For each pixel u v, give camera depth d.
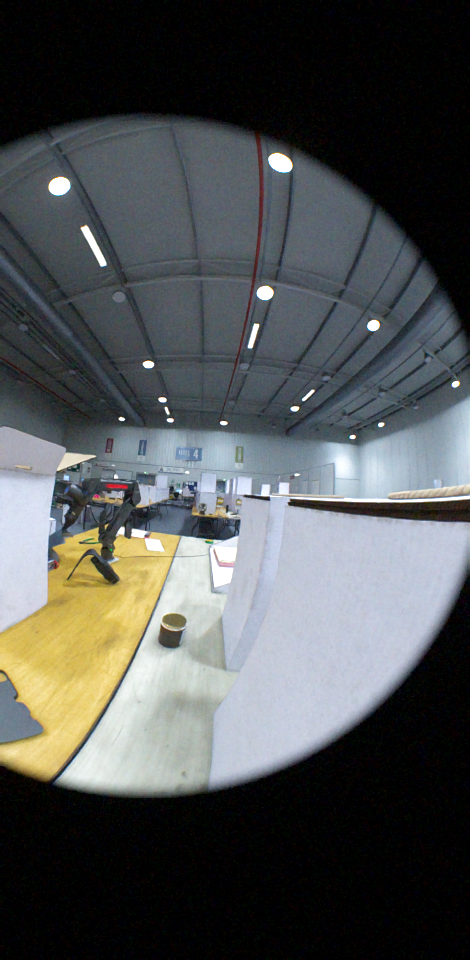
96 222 3.329
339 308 4.223
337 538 0.092
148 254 4.724
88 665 0.255
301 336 6.839
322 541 0.109
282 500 0.296
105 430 21.684
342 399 8.029
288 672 0.071
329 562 0.093
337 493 14.149
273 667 0.094
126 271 5.373
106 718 0.123
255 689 0.093
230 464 17.782
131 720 0.125
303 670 0.057
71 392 17.297
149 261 5.037
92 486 0.860
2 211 1.823
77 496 0.820
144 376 13.912
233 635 0.302
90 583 0.647
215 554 1.091
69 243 4.065
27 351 10.985
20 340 9.724
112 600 0.554
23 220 2.563
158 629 0.421
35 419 18.413
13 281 4.074
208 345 9.557
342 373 7.845
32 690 0.143
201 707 0.151
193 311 7.359
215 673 0.243
